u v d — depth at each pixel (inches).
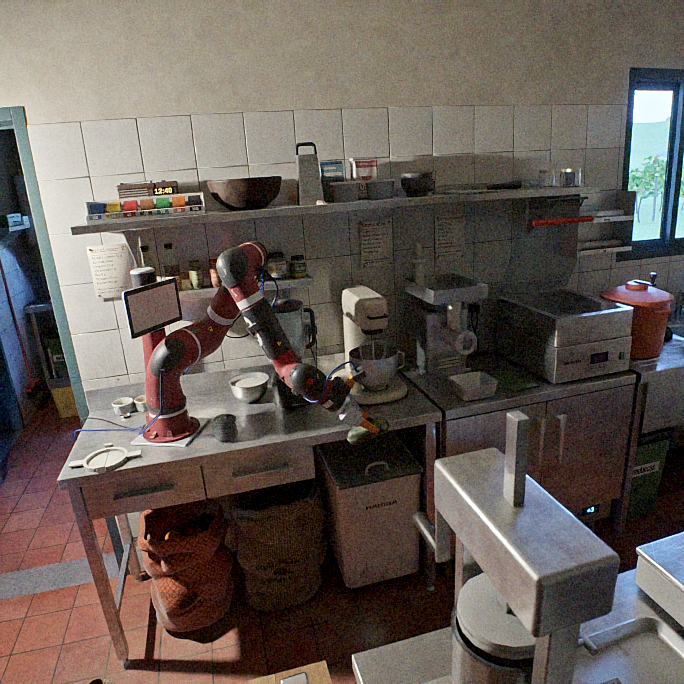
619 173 98.51
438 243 92.28
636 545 93.48
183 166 78.23
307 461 73.39
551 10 86.11
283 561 81.76
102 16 69.86
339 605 85.50
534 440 82.19
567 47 88.66
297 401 79.70
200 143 77.93
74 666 75.99
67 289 78.76
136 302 65.77
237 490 71.80
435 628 79.59
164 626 80.12
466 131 88.24
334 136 82.80
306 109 80.57
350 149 84.05
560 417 80.29
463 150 89.07
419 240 91.63
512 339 91.51
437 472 27.48
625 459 91.35
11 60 68.44
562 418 79.64
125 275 80.05
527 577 19.66
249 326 64.08
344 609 84.60
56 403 165.12
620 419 85.98
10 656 78.01
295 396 79.39
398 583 89.38
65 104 71.73
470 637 24.72
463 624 25.23
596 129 94.58
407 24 80.81
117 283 80.07
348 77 80.87
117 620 72.97
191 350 69.48
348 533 80.42
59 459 140.16
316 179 75.94
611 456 87.88
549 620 19.62
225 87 76.68
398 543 83.73
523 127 90.73
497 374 87.81
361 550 82.15
